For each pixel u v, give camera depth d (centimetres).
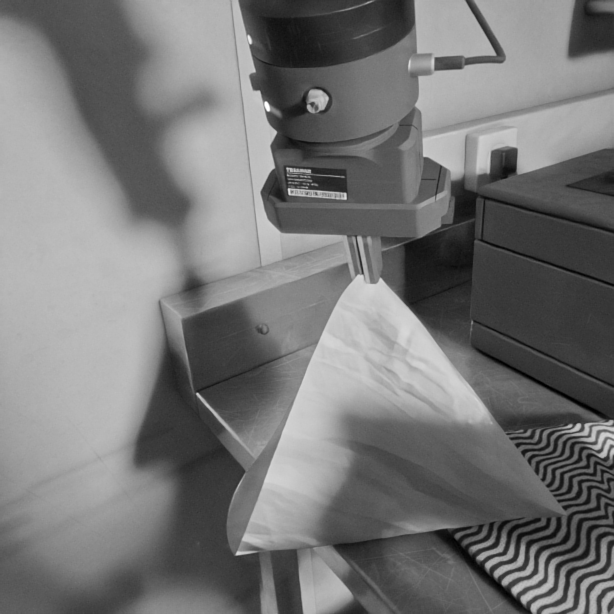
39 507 73.2
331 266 77.7
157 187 68.2
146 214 68.5
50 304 65.8
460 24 85.0
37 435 70.0
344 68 28.7
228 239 75.6
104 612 84.3
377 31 28.0
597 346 59.6
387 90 30.2
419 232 36.5
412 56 30.6
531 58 95.4
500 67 92.3
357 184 35.4
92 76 60.6
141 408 76.6
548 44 96.6
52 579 77.7
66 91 59.7
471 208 94.3
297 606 84.5
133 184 66.6
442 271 89.8
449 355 74.9
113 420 75.0
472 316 73.2
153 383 76.4
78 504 76.1
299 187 36.6
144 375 75.3
